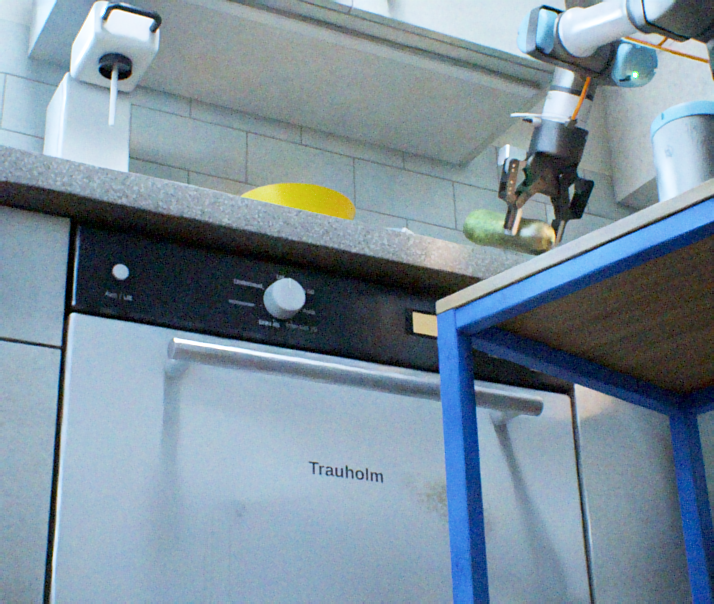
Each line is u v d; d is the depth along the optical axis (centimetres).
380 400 139.4
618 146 254.9
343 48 203.9
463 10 205.2
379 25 198.7
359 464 135.1
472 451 124.7
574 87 179.1
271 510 128.5
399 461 137.5
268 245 138.2
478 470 124.4
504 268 149.3
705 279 125.2
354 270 144.3
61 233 129.6
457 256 146.7
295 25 196.1
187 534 123.5
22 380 121.8
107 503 121.0
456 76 209.4
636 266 116.8
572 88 179.1
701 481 150.5
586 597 141.8
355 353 139.9
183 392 129.0
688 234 111.3
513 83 211.8
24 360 122.7
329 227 140.1
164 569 121.1
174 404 128.1
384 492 135.2
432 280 147.2
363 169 226.7
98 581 117.8
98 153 187.1
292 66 208.0
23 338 123.5
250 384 132.8
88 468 121.5
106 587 118.0
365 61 207.2
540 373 150.5
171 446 126.2
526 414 141.3
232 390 131.6
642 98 250.5
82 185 128.1
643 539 148.6
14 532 116.1
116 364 126.9
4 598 113.5
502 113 222.1
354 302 142.2
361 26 198.8
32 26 204.7
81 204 129.0
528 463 145.2
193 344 124.7
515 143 246.5
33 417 120.9
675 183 134.0
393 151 231.5
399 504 135.5
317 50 204.2
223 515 125.9
